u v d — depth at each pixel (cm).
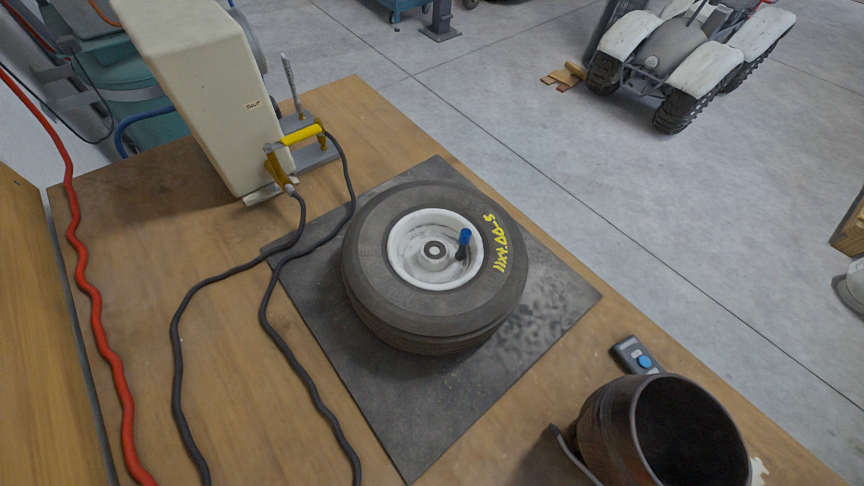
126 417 41.3
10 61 93.1
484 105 226.0
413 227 51.0
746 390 128.1
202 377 45.2
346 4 306.7
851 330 143.5
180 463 39.8
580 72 243.8
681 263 159.7
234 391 44.4
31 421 34.3
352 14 295.7
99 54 93.0
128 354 46.6
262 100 52.2
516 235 47.7
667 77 187.8
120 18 44.5
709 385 46.9
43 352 40.9
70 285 52.1
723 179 193.4
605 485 33.4
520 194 181.3
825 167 202.5
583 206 178.0
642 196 183.6
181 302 51.1
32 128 80.8
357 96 82.7
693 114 209.4
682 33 186.2
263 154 58.8
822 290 154.1
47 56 130.8
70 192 60.2
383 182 66.1
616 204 179.6
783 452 42.6
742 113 231.3
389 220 48.9
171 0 47.4
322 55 255.0
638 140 210.8
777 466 41.7
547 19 303.8
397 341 43.0
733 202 183.4
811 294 152.7
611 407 31.9
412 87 235.1
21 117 78.9
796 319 145.4
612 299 53.9
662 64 188.5
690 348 136.5
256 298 51.9
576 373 47.2
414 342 41.5
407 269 48.3
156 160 67.9
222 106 49.1
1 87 78.6
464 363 47.0
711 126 221.7
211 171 66.7
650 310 145.4
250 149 56.5
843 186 193.7
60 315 47.5
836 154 209.8
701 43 184.9
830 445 118.5
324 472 39.8
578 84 244.7
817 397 127.5
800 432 120.5
